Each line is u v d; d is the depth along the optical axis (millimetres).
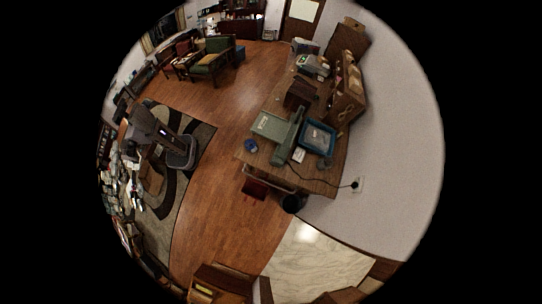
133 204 970
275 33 2409
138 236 694
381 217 314
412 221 126
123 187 1044
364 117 771
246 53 2304
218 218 1318
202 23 1996
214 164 1512
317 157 856
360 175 587
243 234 1292
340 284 965
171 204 1253
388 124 464
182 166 1198
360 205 503
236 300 550
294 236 1337
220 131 1648
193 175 1435
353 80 557
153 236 966
